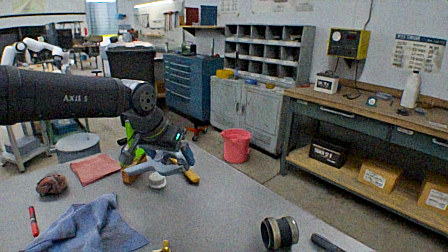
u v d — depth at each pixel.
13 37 5.036
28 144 2.406
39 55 5.789
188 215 0.719
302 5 2.563
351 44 2.026
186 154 0.577
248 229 0.673
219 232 0.660
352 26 2.233
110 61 3.026
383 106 1.757
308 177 2.439
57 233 0.573
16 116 0.267
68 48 9.246
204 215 0.721
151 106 0.474
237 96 2.918
